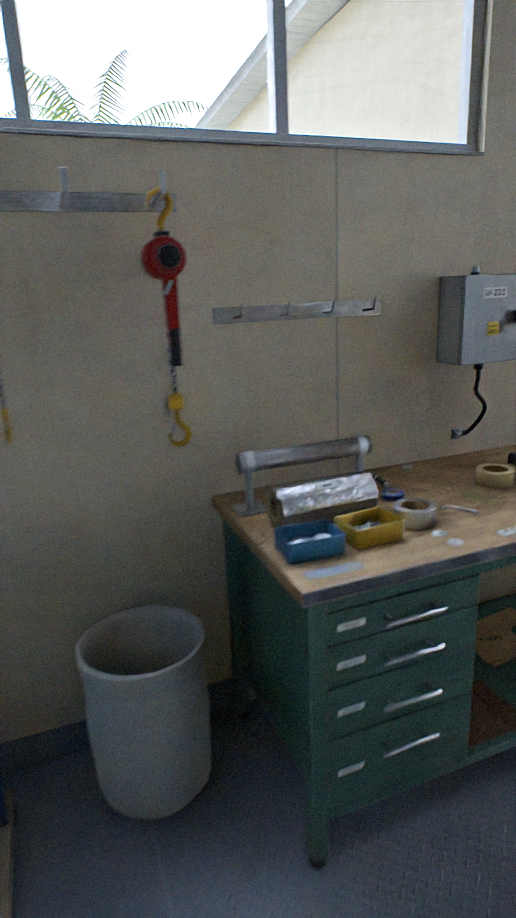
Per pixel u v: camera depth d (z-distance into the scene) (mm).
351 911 1423
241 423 1884
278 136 1735
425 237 1962
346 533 1471
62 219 1548
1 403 1507
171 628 1861
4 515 1683
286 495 1545
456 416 2200
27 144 1477
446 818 1659
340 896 1459
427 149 1878
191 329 1748
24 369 1605
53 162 1508
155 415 1773
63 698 1894
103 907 1457
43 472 1693
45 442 1674
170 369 1755
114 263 1623
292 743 1683
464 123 1965
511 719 1772
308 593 1261
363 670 1412
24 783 1843
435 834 1612
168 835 1644
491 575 2483
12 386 1605
